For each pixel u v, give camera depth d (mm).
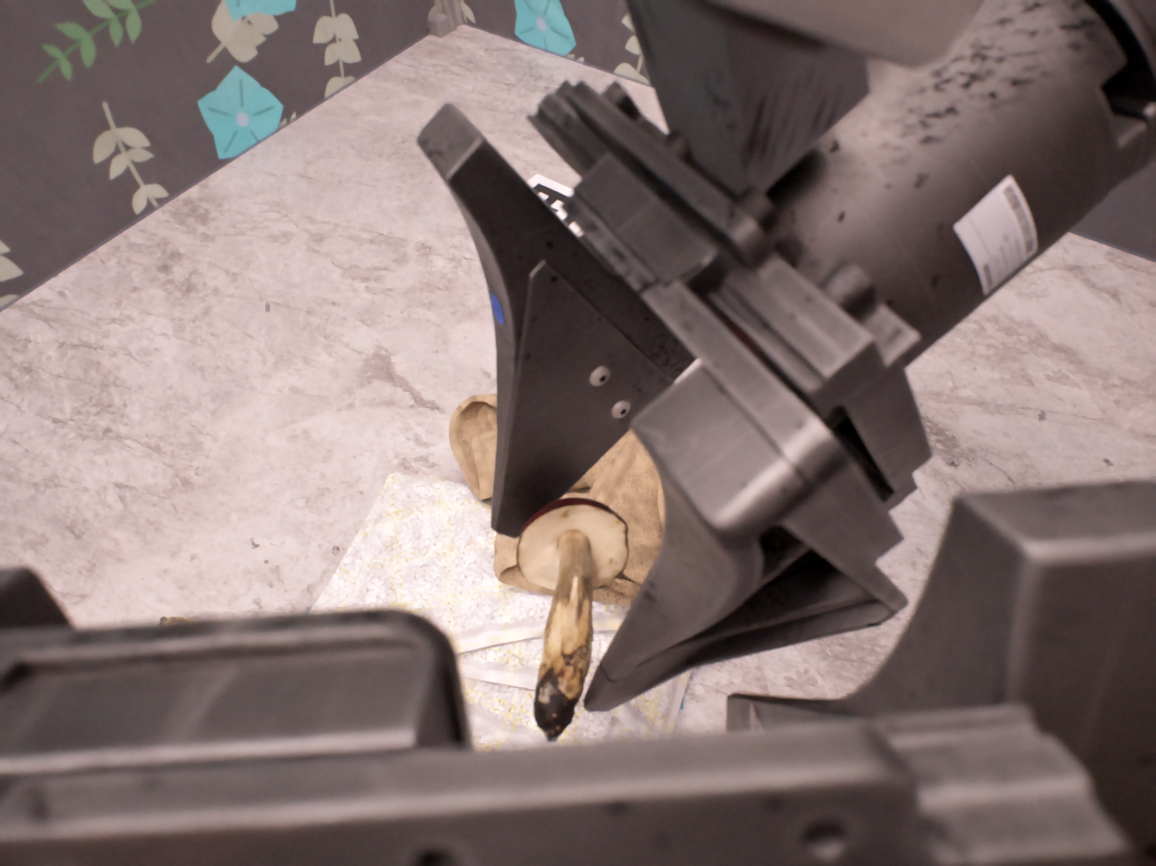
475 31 777
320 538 428
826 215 107
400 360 507
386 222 596
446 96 704
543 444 187
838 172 107
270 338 525
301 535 430
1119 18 98
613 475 369
